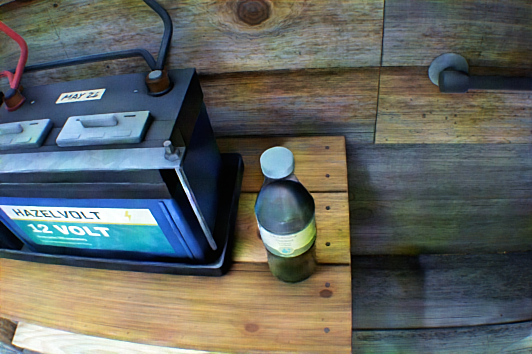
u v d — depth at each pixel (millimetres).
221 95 623
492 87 496
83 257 559
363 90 587
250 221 567
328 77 577
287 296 485
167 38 456
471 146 651
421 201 786
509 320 787
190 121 464
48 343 844
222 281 511
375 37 511
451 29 484
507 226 823
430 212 810
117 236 486
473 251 911
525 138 611
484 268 883
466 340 781
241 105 634
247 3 495
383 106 605
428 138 642
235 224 567
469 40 491
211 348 459
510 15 451
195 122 482
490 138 623
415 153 680
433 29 489
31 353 883
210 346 456
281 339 450
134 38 548
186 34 537
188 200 455
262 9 499
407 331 821
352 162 714
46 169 393
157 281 522
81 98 476
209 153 539
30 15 523
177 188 424
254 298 489
